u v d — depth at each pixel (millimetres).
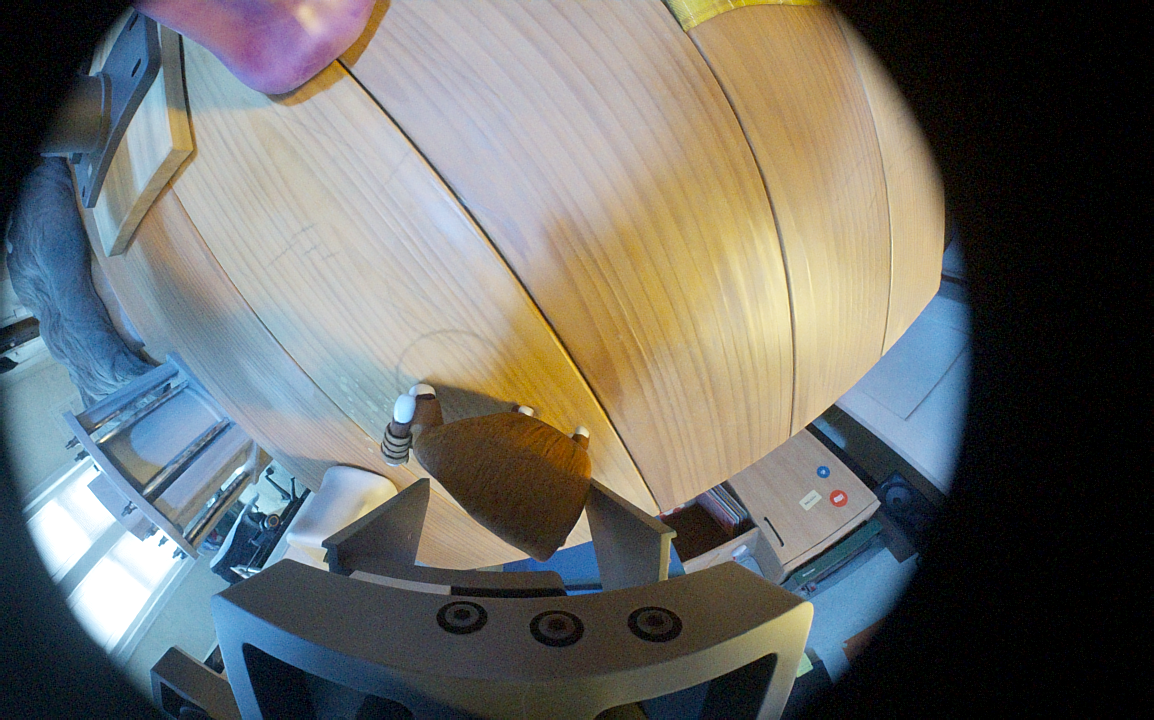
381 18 70
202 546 1692
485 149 98
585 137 92
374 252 122
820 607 356
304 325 143
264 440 202
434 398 141
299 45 58
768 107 66
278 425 188
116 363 551
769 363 125
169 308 150
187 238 122
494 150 98
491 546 237
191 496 379
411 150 101
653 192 98
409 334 140
